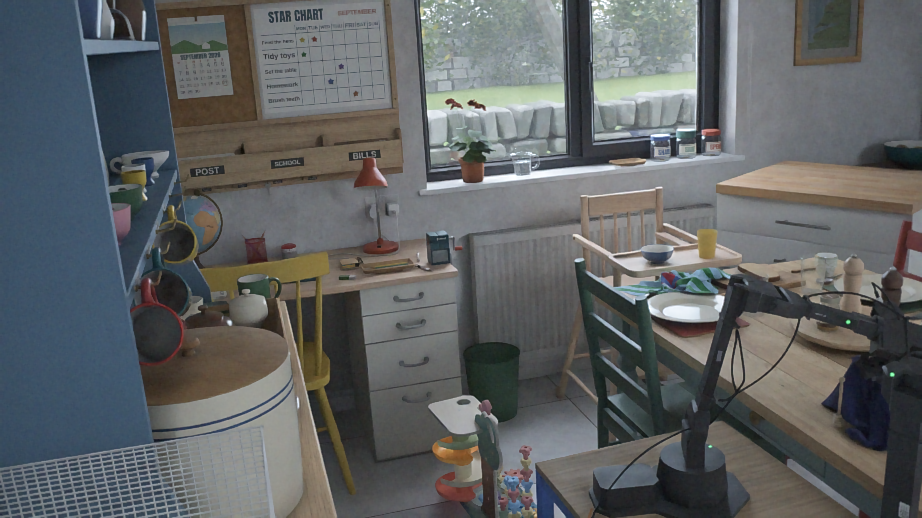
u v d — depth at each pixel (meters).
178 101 3.128
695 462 1.530
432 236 3.081
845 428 1.672
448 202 3.538
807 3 3.754
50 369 0.988
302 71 3.227
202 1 3.057
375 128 3.362
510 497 2.673
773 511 1.518
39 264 0.955
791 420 1.722
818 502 1.534
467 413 2.755
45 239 0.950
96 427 1.021
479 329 3.619
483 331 3.621
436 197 3.518
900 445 1.038
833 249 3.055
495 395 3.383
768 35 3.749
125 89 2.011
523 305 3.646
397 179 3.453
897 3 3.894
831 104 3.932
